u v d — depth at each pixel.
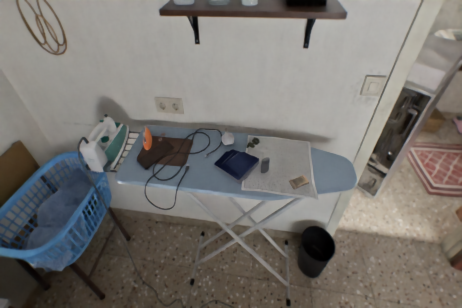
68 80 1.179
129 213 1.847
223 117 1.169
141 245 1.706
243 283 1.511
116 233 1.776
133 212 1.828
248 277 1.536
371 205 1.884
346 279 1.510
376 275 1.523
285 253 1.591
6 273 1.301
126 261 1.629
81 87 1.193
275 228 1.678
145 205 1.763
